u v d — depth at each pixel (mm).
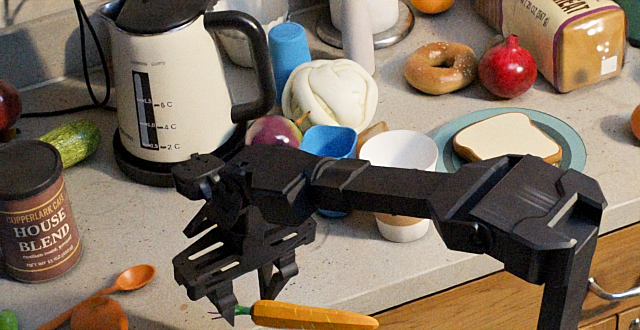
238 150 1686
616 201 1565
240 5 1898
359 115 1674
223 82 1655
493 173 1052
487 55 1729
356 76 1684
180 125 1625
